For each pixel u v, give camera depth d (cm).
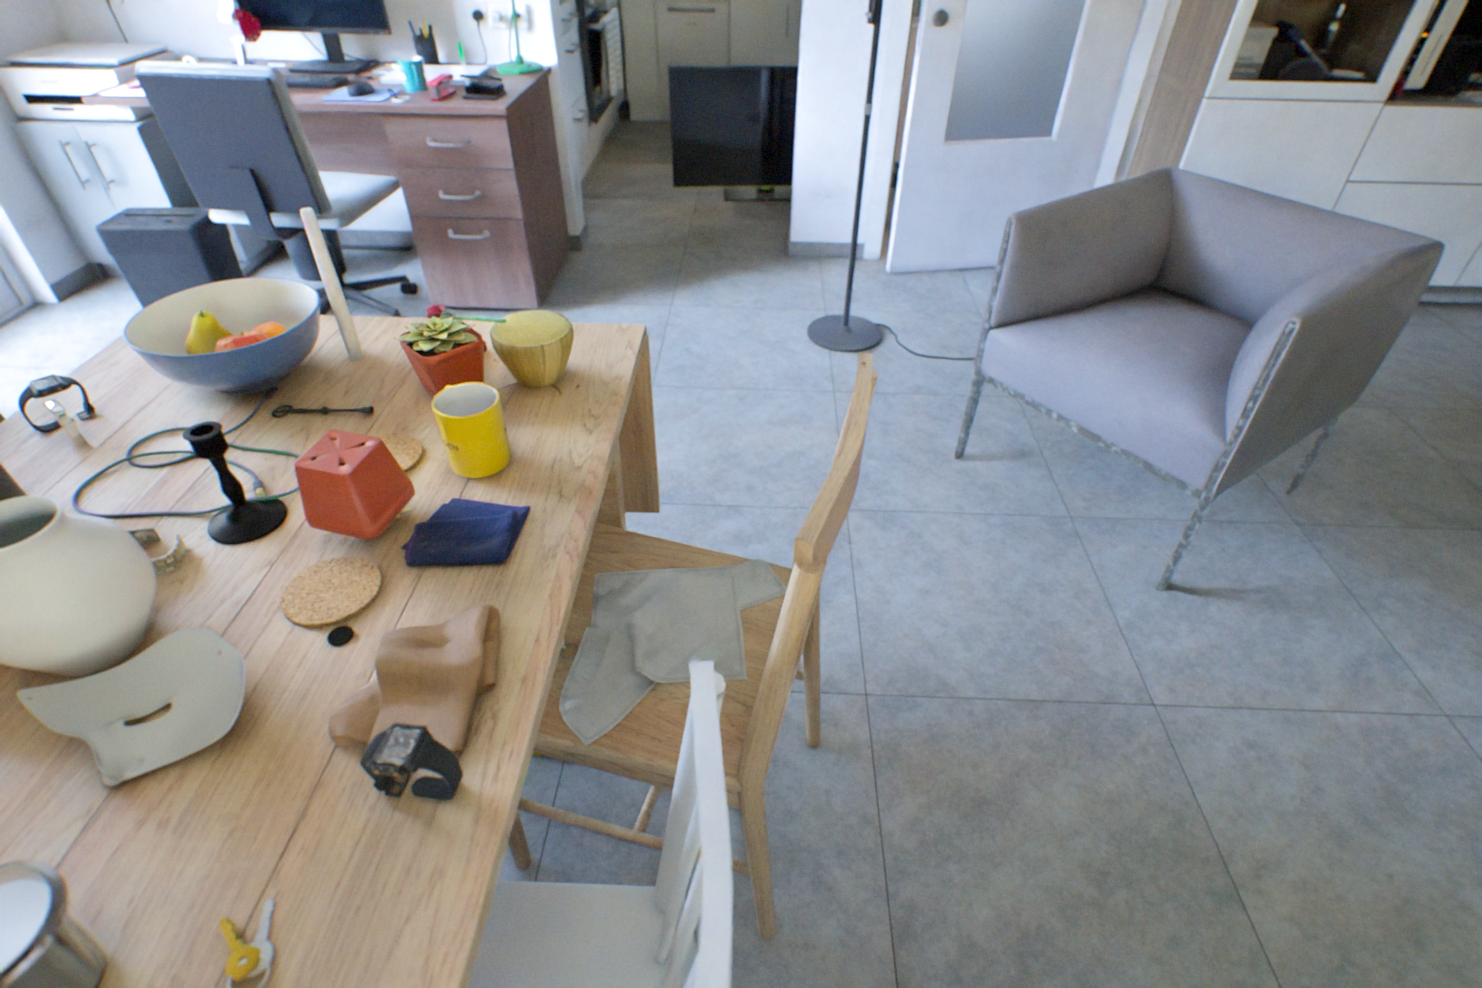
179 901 59.1
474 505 95.1
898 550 199.5
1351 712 163.3
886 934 128.1
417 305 303.5
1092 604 185.9
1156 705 163.9
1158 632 179.4
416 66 257.1
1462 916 131.7
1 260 286.2
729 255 346.0
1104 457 232.0
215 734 68.3
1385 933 129.4
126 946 56.6
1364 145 271.3
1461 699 166.1
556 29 297.8
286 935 57.3
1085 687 167.1
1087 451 234.3
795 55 486.7
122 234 257.5
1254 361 153.8
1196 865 137.7
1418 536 206.5
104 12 294.9
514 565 87.4
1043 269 192.2
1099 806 146.1
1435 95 270.9
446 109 250.1
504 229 276.5
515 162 263.7
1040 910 131.4
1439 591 190.8
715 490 217.4
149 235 257.9
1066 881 135.2
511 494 97.1
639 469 153.1
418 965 55.9
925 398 256.1
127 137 279.2
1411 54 262.0
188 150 233.8
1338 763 153.8
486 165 262.7
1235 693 166.5
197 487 97.3
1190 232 204.5
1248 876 136.4
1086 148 312.4
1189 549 201.3
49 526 67.7
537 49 297.9
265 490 97.1
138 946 56.6
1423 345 289.3
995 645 175.7
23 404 102.5
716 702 58.4
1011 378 202.2
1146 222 201.1
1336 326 154.5
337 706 72.7
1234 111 265.6
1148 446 177.3
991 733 157.9
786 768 151.2
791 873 135.6
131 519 92.5
